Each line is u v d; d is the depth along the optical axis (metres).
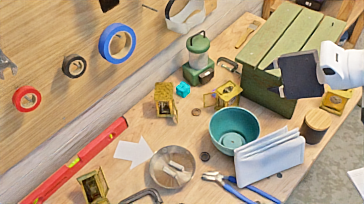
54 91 0.896
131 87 1.192
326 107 1.187
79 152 1.085
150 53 1.135
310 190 1.938
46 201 1.041
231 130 1.151
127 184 1.062
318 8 1.586
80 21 0.842
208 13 1.285
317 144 1.113
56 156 1.076
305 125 1.068
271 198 0.994
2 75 0.698
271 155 0.991
